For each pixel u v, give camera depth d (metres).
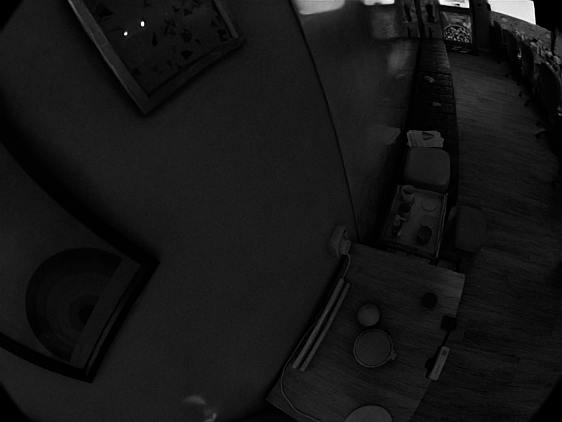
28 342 0.109
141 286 0.245
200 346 0.370
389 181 1.407
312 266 0.686
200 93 0.272
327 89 0.516
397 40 1.146
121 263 0.228
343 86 0.584
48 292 0.147
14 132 0.093
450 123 1.500
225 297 0.402
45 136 0.132
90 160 0.182
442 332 0.569
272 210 0.460
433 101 1.751
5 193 0.098
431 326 0.602
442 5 2.639
